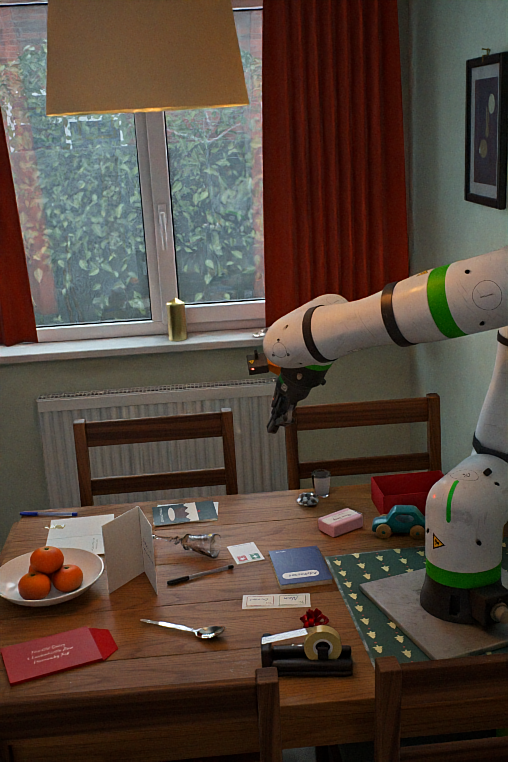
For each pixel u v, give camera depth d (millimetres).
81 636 1627
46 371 3177
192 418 2323
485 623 1548
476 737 1727
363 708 1427
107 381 3204
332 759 1745
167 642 1605
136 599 1756
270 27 2857
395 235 3066
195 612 1698
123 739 1465
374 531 1959
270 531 2015
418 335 1521
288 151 2919
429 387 3012
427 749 1279
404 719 1496
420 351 3099
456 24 2443
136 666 1538
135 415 3146
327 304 1779
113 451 3179
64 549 1889
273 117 2935
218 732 1475
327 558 1877
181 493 3243
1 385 3178
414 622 1602
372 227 3051
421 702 1240
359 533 1982
